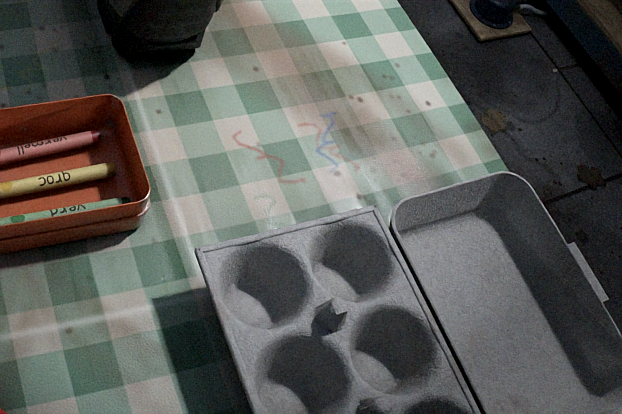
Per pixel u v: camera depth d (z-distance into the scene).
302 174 0.433
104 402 0.322
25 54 0.467
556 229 0.385
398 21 0.544
